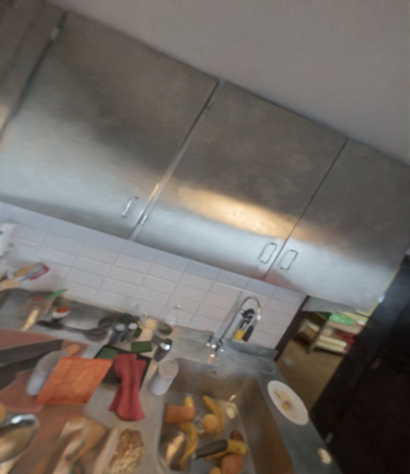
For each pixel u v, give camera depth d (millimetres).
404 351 1051
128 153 558
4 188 532
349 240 668
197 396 822
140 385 620
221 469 565
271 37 417
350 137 641
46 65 513
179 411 685
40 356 605
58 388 490
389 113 505
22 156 528
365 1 316
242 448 603
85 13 509
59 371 482
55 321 771
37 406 478
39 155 533
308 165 624
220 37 454
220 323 1000
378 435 975
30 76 520
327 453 593
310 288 671
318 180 633
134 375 627
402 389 984
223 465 569
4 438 382
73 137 538
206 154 584
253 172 606
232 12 395
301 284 665
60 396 496
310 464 558
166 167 574
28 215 844
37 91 517
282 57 452
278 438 618
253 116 588
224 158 591
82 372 500
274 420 664
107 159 554
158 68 544
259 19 391
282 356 2235
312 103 555
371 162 648
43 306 758
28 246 857
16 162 528
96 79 530
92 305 890
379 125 553
